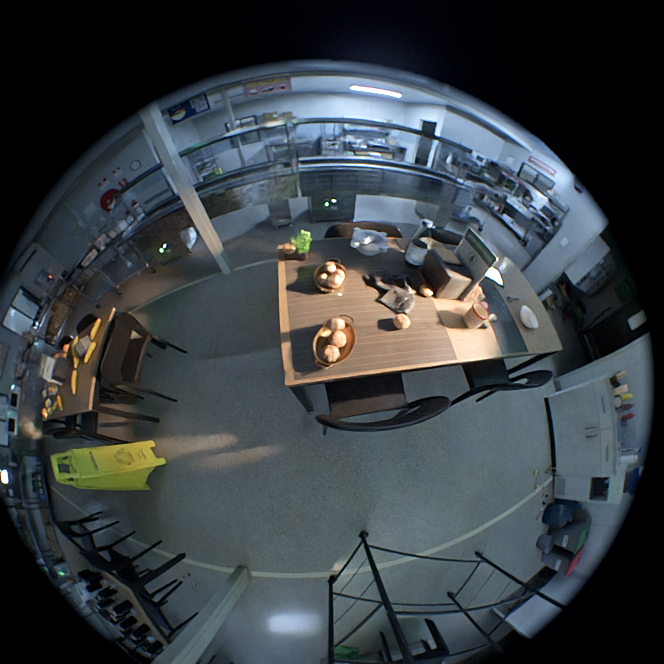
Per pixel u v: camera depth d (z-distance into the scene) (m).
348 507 1.154
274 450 1.284
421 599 0.827
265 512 1.163
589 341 1.306
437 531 1.038
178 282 1.837
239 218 2.192
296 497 1.189
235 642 0.652
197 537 1.093
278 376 1.424
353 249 0.806
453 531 1.018
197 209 0.942
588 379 0.718
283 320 0.703
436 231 0.814
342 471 1.226
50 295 1.368
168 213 1.093
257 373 1.439
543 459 1.055
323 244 0.825
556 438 0.979
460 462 1.175
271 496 1.196
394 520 1.102
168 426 1.358
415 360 0.636
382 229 0.831
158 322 1.680
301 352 0.662
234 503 1.184
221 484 1.225
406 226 1.944
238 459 1.274
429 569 0.933
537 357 0.845
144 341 1.076
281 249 0.830
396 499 1.146
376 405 0.881
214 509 1.169
